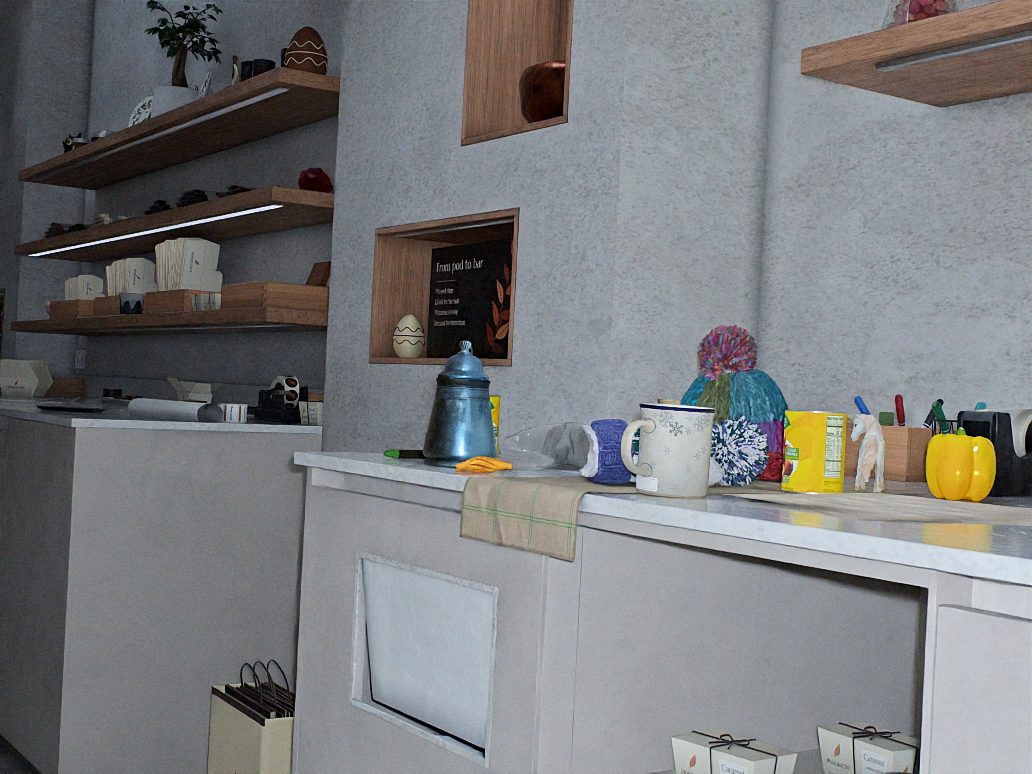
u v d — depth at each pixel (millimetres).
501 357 2900
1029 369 2201
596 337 2551
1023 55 1999
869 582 1904
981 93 2247
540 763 1602
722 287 2662
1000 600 1147
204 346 4808
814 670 1849
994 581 1152
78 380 5845
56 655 3191
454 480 1744
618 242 2519
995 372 2254
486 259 2974
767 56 2713
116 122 5734
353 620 1986
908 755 1637
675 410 1526
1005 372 2238
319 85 3668
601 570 1645
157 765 3271
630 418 2544
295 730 2132
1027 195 2219
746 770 1555
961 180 2327
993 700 1093
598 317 2549
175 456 3278
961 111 2333
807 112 2630
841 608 1875
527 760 1616
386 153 3260
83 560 3163
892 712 1937
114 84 5779
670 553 1704
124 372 5505
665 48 2569
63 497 3201
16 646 3479
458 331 3067
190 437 3297
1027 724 1066
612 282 2519
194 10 5038
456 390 1912
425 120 3114
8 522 3597
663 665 1702
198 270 4430
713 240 2646
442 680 1828
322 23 4138
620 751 1668
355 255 3368
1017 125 2240
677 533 1418
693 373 2626
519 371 2756
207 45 4914
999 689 1089
